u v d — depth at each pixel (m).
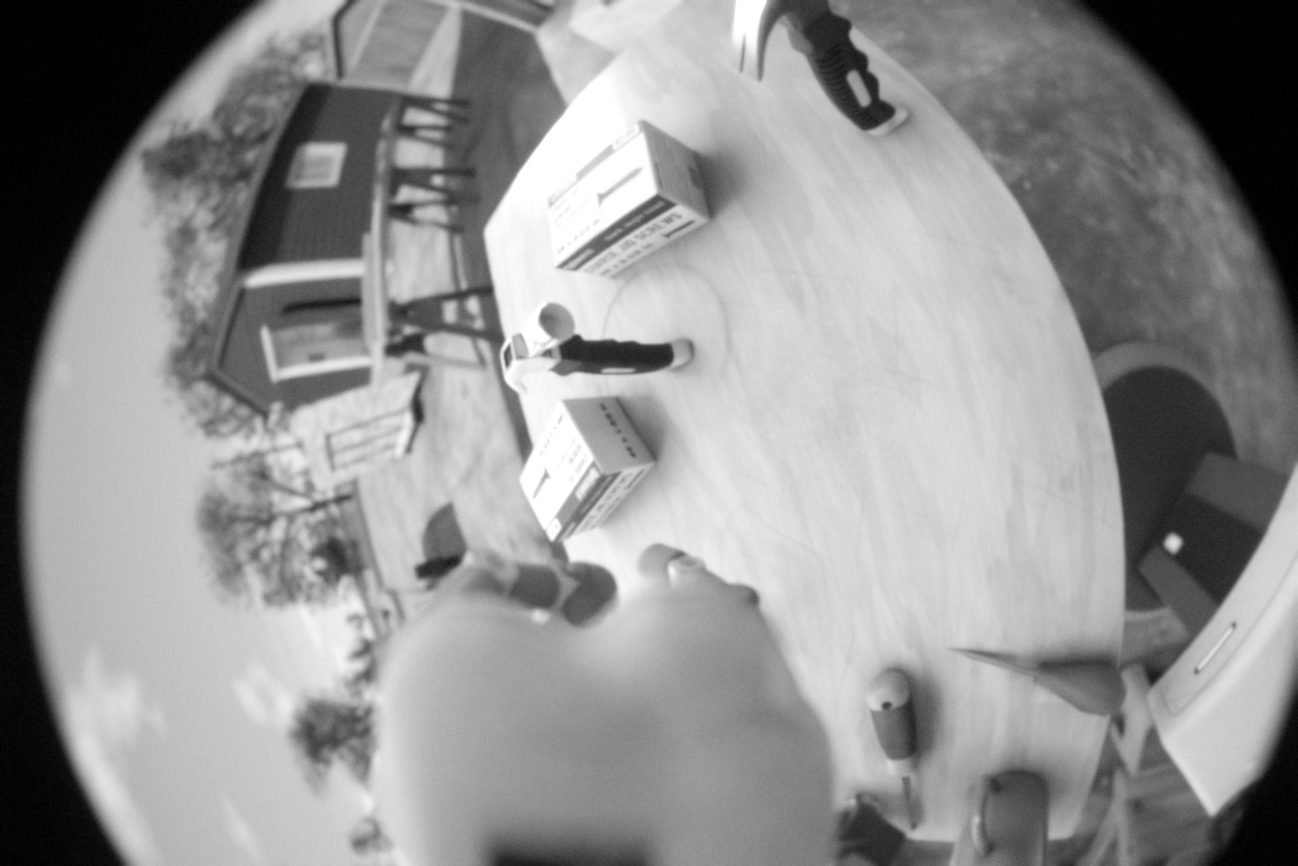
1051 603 0.161
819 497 0.261
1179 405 0.265
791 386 0.255
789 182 0.206
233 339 2.977
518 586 0.118
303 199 2.793
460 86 2.116
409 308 1.638
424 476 4.048
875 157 0.162
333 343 6.122
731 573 0.328
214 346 2.740
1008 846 0.122
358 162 3.400
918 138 0.138
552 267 0.390
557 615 0.142
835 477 0.250
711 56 0.191
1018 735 0.179
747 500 0.301
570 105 1.321
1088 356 0.120
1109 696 0.112
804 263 0.222
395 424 3.647
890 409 0.214
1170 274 0.256
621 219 0.235
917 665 0.232
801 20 0.070
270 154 2.000
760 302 0.251
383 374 5.140
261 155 2.578
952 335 0.175
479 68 1.834
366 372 5.979
